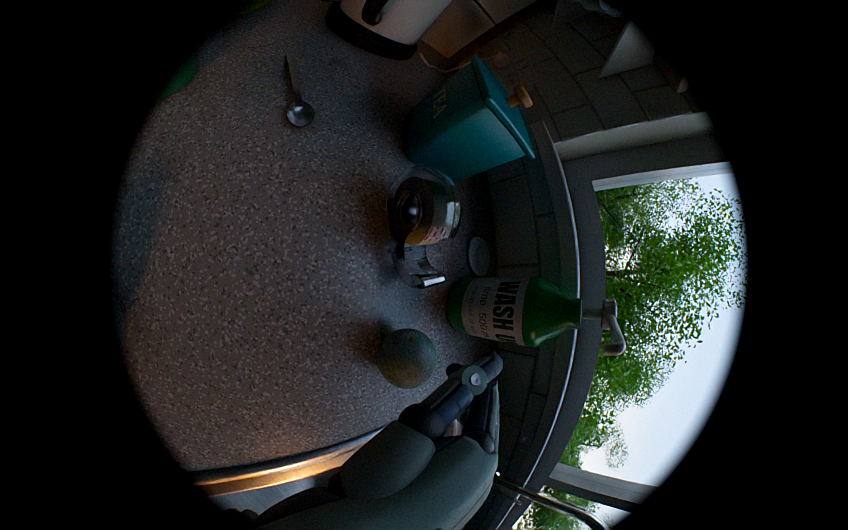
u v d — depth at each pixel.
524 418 0.236
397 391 0.162
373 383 0.146
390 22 0.100
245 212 0.085
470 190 0.267
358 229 0.149
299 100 0.094
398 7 0.078
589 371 0.212
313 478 0.169
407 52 0.165
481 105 0.105
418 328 0.186
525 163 0.243
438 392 0.061
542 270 0.239
